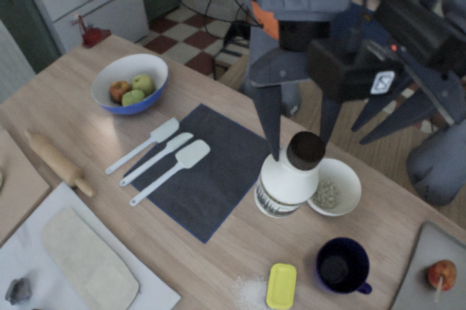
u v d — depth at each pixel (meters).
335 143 0.849
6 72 1.510
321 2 0.188
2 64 1.455
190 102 0.825
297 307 0.517
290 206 0.347
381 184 0.671
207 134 0.757
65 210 0.603
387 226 0.608
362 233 0.601
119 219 0.623
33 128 0.785
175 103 0.824
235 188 0.668
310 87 0.989
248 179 0.681
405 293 0.513
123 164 0.706
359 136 0.866
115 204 0.644
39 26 1.697
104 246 0.559
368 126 0.890
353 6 1.456
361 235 0.599
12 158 0.698
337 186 0.653
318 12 0.199
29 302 0.480
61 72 0.944
